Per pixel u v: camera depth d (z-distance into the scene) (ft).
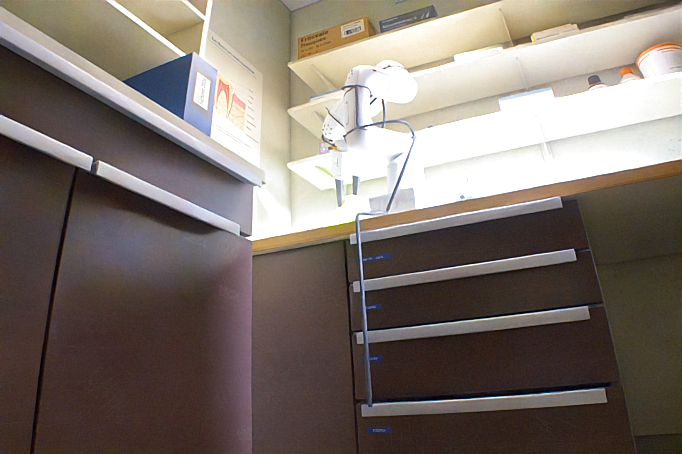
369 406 2.666
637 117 4.630
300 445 2.975
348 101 3.811
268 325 3.391
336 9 7.289
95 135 2.134
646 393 3.836
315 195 6.129
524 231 2.896
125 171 2.250
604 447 2.308
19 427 1.528
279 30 7.172
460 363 2.771
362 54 5.923
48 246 1.810
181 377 2.241
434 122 5.802
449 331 2.755
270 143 6.149
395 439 2.757
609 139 4.849
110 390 1.887
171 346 2.240
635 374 3.926
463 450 2.584
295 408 3.083
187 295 2.421
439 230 3.126
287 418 3.079
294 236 3.474
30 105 1.863
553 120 4.677
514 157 5.221
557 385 2.514
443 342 2.857
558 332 2.612
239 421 2.503
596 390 2.330
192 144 2.550
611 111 4.527
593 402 2.315
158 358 2.152
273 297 3.457
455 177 5.428
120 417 1.890
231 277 2.763
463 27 5.494
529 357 2.628
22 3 3.055
